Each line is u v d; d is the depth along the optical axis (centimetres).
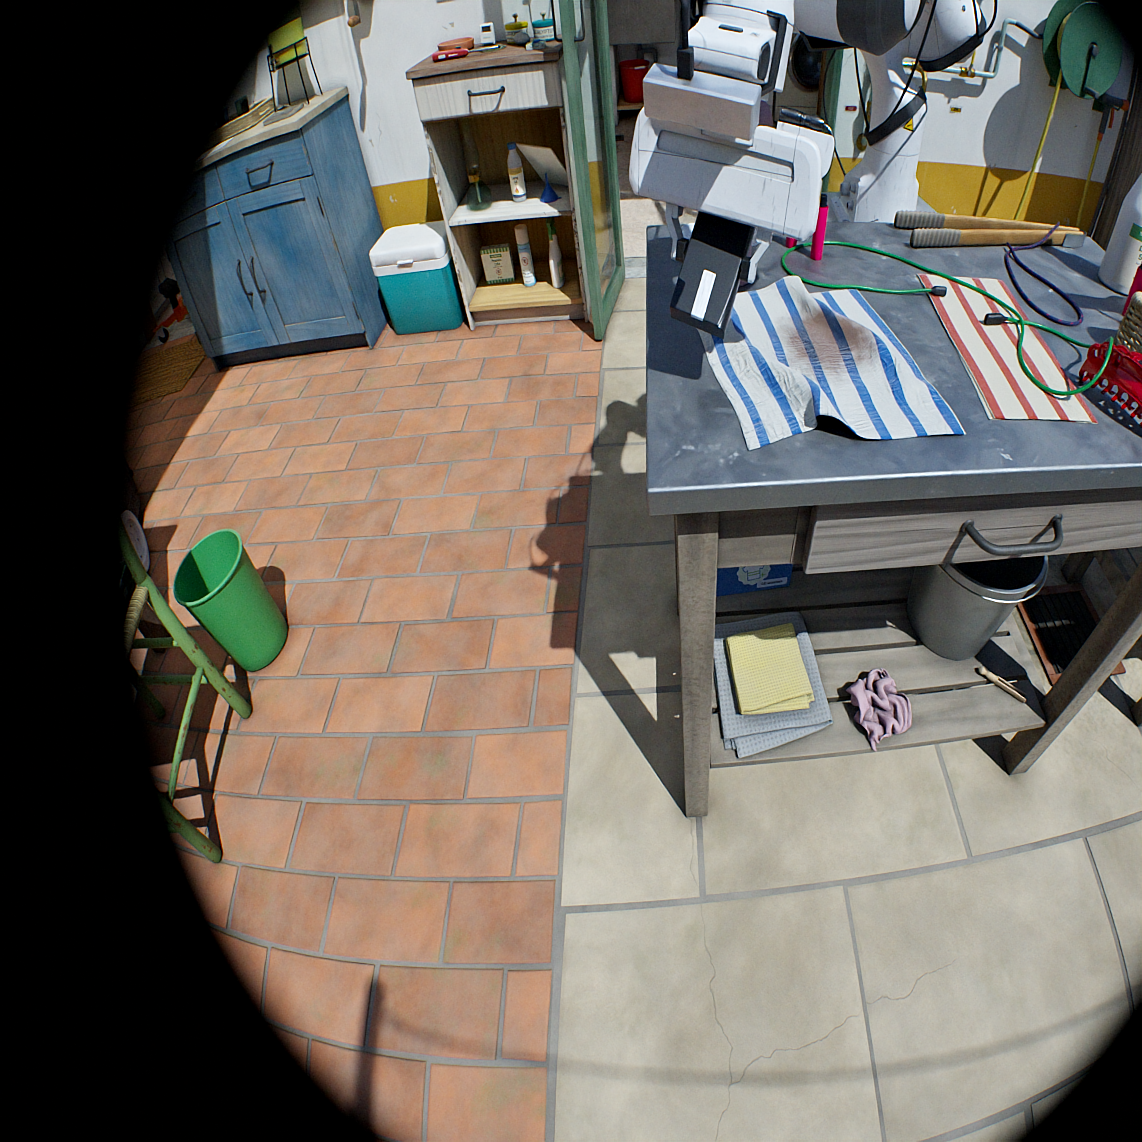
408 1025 87.0
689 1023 89.7
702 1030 89.0
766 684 103.4
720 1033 88.7
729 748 99.7
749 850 107.9
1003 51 203.3
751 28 40.8
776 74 42.9
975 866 104.5
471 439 186.1
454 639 137.4
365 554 154.7
